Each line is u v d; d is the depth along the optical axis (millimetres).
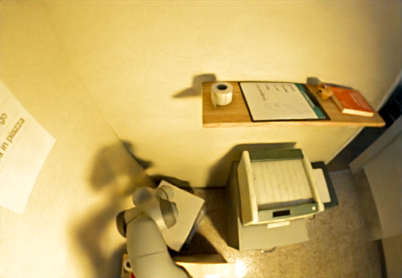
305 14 346
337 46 402
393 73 393
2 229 196
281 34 421
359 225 1106
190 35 455
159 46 487
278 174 788
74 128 563
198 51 503
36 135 370
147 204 477
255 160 818
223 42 471
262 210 653
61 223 430
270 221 685
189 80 605
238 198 932
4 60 221
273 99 502
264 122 447
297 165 805
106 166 793
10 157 268
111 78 589
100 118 752
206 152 1052
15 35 232
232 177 1108
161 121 811
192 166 1233
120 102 702
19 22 229
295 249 1162
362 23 295
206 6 375
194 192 1683
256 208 659
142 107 730
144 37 457
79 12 349
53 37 386
